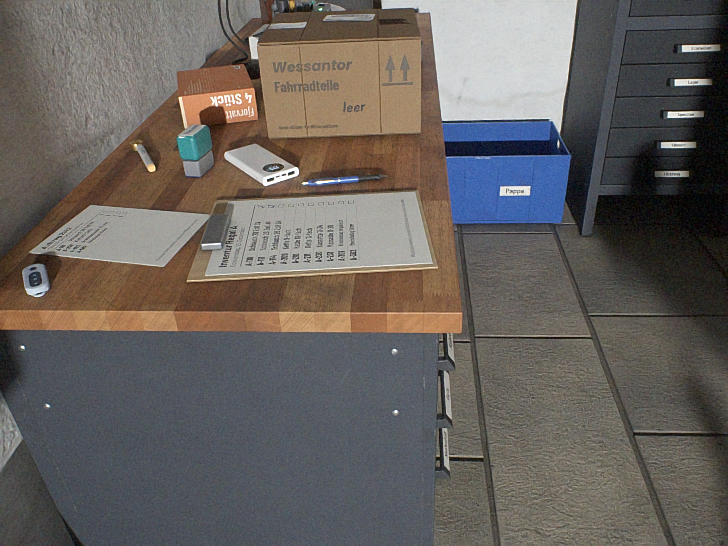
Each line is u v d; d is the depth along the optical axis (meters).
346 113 1.182
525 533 1.420
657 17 2.060
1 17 0.932
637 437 1.639
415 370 0.802
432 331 0.740
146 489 0.966
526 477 1.549
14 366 0.843
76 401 0.872
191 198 1.008
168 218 0.950
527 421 1.703
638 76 2.167
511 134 2.807
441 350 1.965
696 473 1.536
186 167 1.068
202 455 0.915
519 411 1.735
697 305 2.103
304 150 1.159
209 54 1.891
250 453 0.906
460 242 2.528
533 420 1.705
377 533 0.989
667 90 2.186
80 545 1.058
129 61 1.356
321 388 0.829
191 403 0.859
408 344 0.779
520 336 2.013
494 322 2.073
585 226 2.488
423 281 0.781
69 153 1.114
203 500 0.972
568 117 2.720
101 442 0.915
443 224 0.901
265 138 1.219
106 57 1.250
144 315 0.755
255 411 0.860
